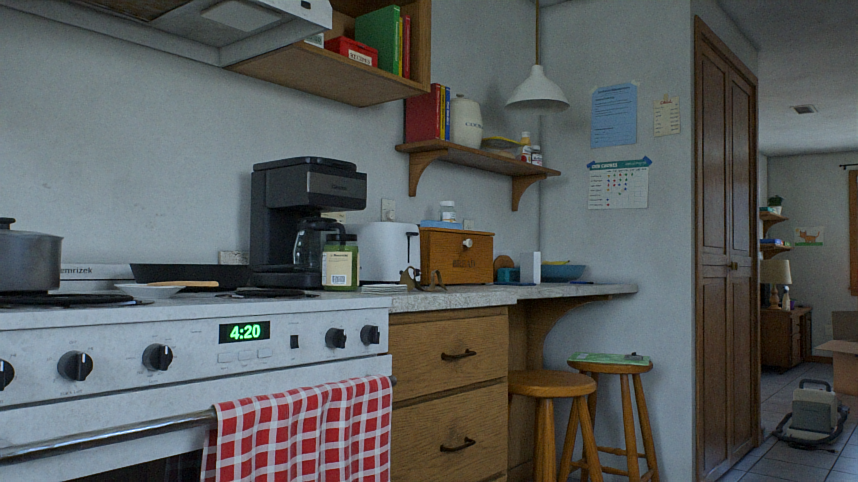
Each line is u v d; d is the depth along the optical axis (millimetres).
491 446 1630
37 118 1376
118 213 1508
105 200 1485
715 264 2904
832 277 6653
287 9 1337
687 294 2621
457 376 1521
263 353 1044
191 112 1659
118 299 926
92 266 1408
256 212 1688
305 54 1606
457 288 1838
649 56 2762
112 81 1502
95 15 1461
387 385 1166
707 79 2855
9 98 1335
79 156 1442
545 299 2832
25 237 1072
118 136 1511
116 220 1504
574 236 2960
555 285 2299
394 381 1191
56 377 805
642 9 2790
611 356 2529
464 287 1939
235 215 1757
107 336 854
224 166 1733
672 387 2646
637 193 2771
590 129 2928
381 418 1148
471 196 2638
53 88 1402
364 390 1122
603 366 2345
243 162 1780
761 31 3335
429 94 2223
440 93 2228
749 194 3458
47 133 1391
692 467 2592
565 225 2992
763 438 3547
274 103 1866
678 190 2660
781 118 5255
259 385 1028
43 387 793
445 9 2518
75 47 1439
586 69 2952
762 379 5635
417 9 1971
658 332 2692
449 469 1491
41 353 792
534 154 2833
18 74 1349
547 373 2123
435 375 1455
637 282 2759
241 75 1779
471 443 1504
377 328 1214
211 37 1631
